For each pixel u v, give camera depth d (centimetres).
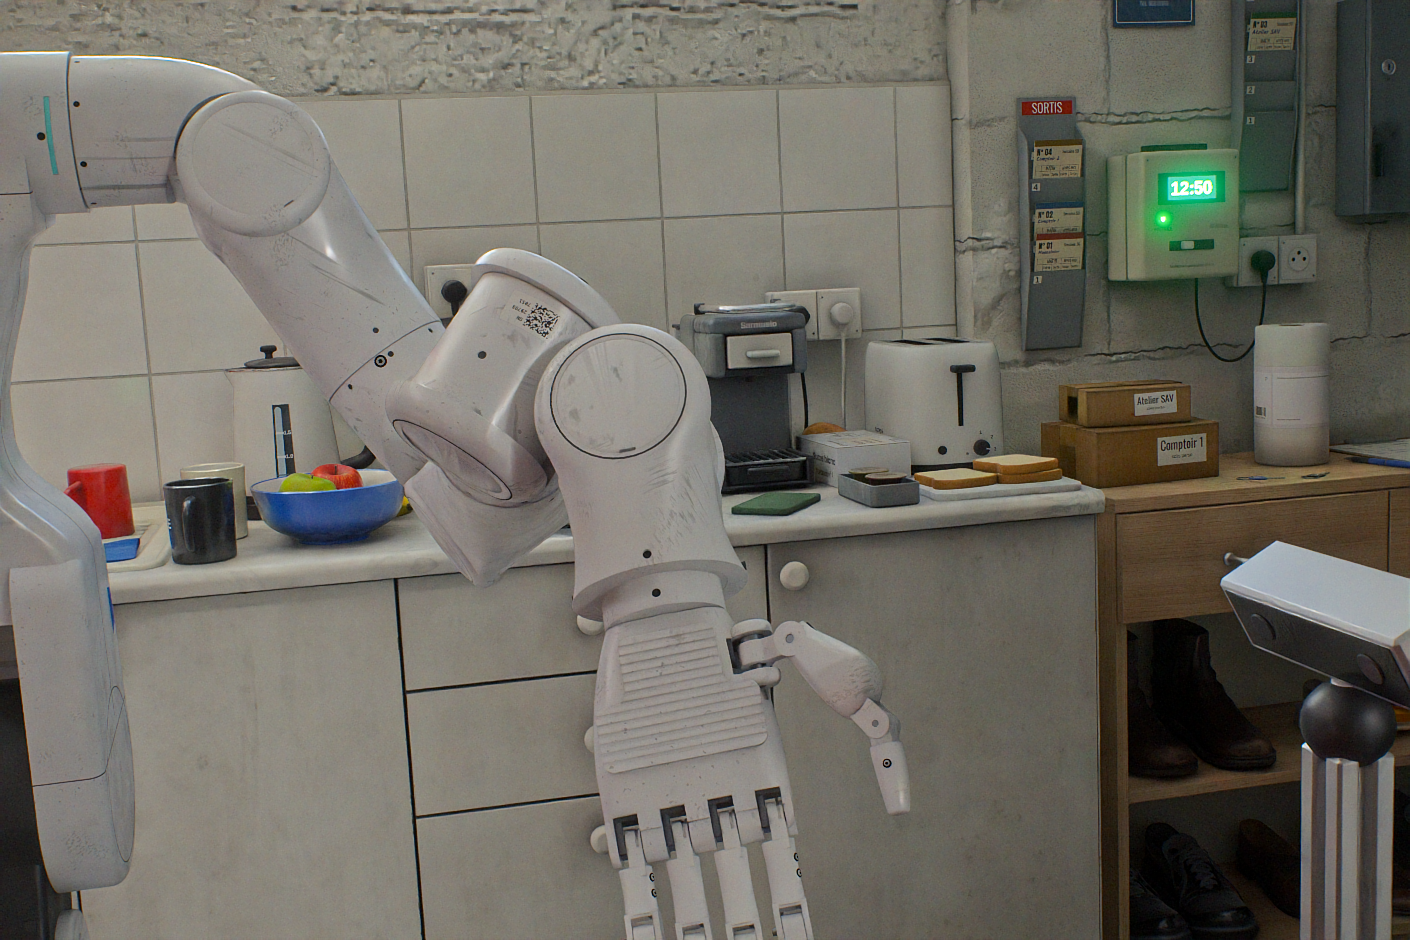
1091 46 250.9
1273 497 230.7
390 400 69.3
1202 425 238.5
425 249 237.9
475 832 192.8
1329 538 233.1
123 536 206.7
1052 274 250.7
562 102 239.7
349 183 234.0
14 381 226.8
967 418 225.0
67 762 101.2
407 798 190.2
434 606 188.0
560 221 242.0
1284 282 259.9
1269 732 258.0
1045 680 208.2
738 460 217.9
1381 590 44.7
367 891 190.6
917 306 257.3
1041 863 211.7
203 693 183.0
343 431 238.6
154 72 96.5
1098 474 234.1
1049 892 212.5
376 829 189.9
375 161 234.5
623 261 245.1
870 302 255.3
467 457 68.6
